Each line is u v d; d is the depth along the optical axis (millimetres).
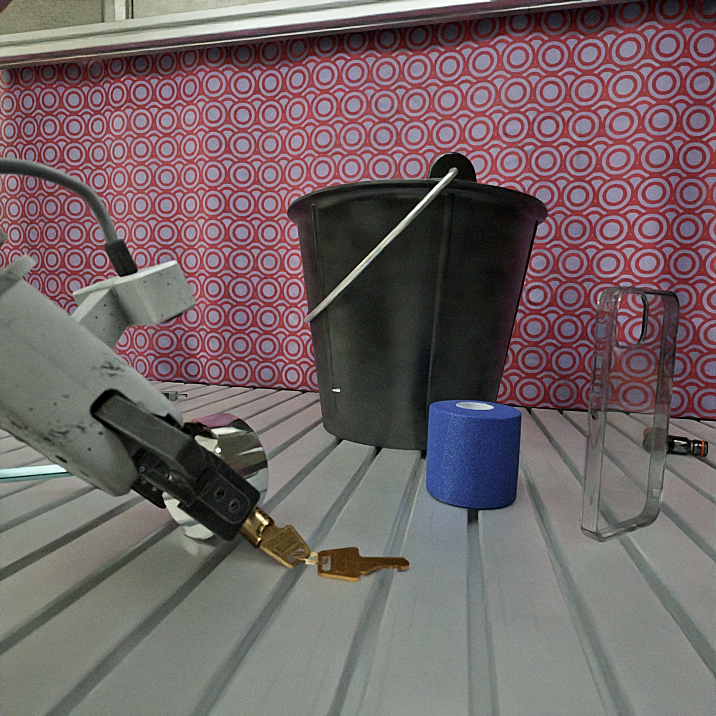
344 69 792
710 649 208
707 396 716
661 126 694
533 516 334
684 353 717
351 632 205
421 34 764
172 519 312
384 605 245
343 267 473
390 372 475
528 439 553
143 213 900
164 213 895
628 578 257
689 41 682
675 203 702
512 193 440
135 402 211
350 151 797
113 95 901
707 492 399
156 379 913
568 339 755
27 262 204
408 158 785
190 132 868
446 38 755
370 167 793
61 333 193
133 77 886
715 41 680
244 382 887
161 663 184
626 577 258
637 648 202
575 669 188
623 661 194
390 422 488
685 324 715
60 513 315
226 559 263
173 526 311
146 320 228
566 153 730
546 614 223
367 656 208
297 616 215
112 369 206
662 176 700
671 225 704
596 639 212
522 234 483
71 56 878
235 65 839
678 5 679
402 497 362
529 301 755
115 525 300
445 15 723
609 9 699
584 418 687
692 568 270
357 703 182
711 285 706
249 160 854
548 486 397
